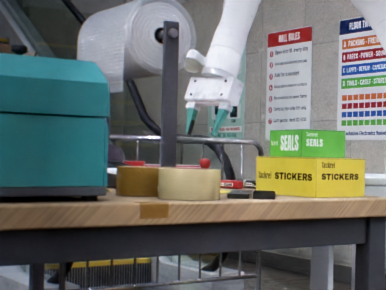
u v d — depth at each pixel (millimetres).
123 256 1197
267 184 1537
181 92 8140
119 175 1368
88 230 1164
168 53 2057
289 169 1492
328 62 6351
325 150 1488
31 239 1114
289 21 6757
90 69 1210
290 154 1500
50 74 1153
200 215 1238
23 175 1123
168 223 1206
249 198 1374
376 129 5902
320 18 6438
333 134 1496
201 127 7827
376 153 5907
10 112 1199
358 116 6057
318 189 1443
